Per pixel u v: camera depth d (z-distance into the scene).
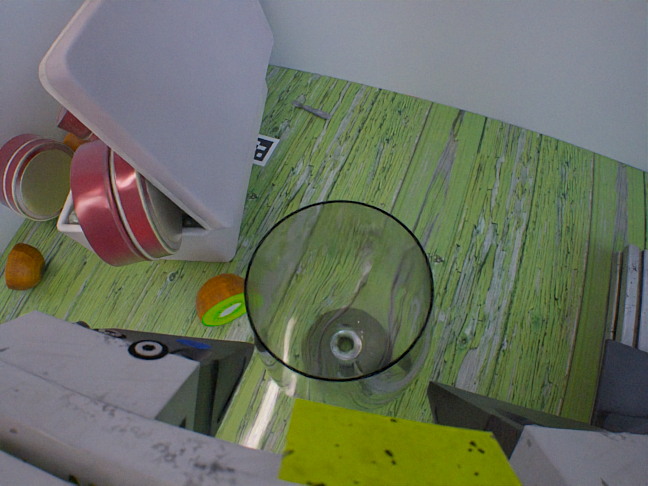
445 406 0.108
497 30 0.308
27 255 0.341
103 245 0.221
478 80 0.369
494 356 0.294
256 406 0.298
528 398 0.275
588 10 0.249
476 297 0.319
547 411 0.268
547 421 0.078
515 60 0.327
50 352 0.057
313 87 0.456
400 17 0.343
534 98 0.354
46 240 0.398
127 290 0.358
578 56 0.289
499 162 0.378
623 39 0.252
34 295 0.367
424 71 0.391
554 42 0.290
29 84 0.362
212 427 0.088
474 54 0.343
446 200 0.365
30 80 0.361
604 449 0.057
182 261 0.366
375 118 0.422
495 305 0.313
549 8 0.265
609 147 0.355
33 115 0.382
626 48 0.257
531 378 0.282
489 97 0.382
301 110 0.439
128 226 0.216
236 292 0.292
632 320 0.262
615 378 0.240
